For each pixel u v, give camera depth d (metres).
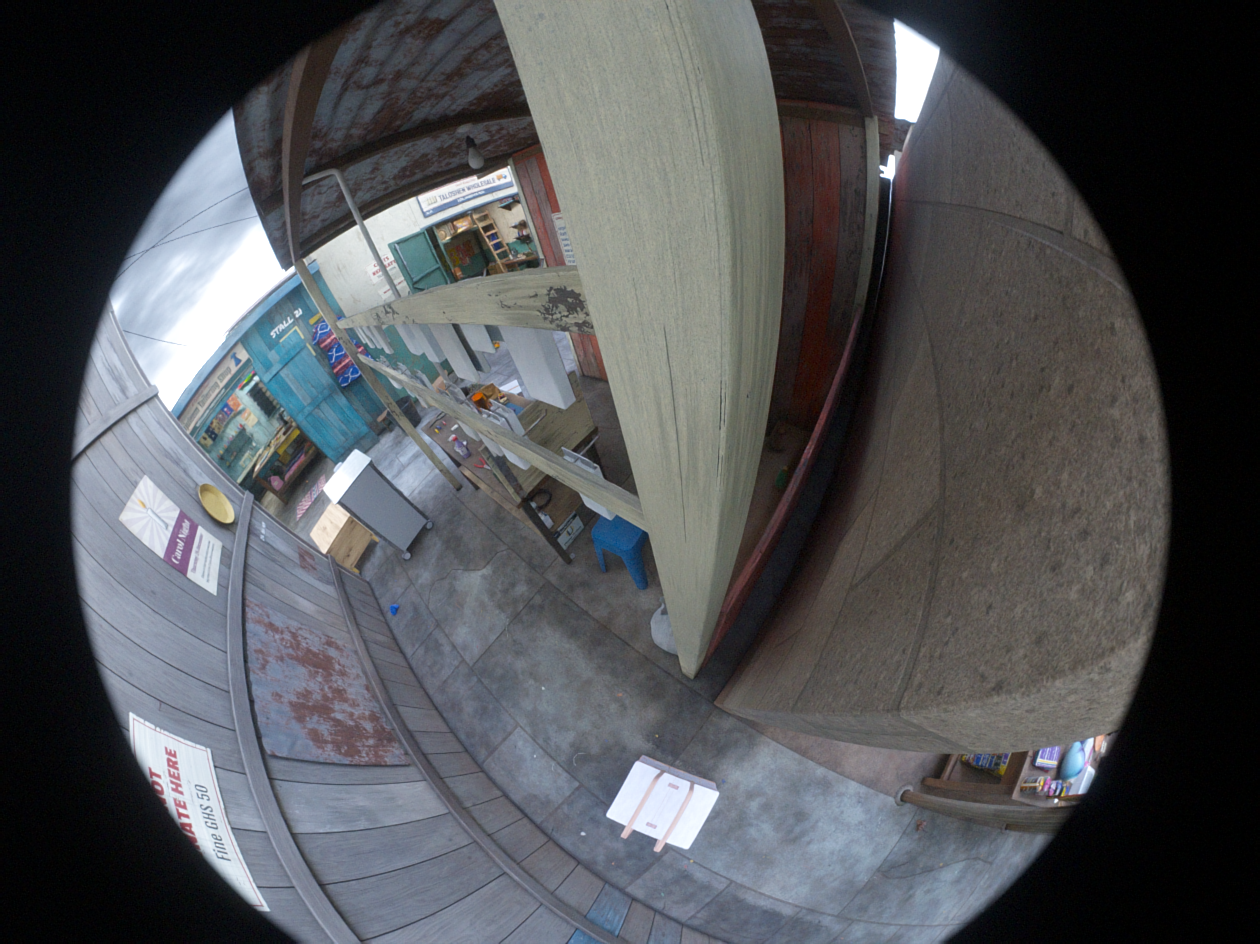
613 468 2.519
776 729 1.257
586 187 0.078
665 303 0.103
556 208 1.837
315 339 2.534
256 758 0.294
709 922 0.595
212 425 2.945
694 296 0.094
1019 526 0.076
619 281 0.107
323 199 0.573
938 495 0.199
